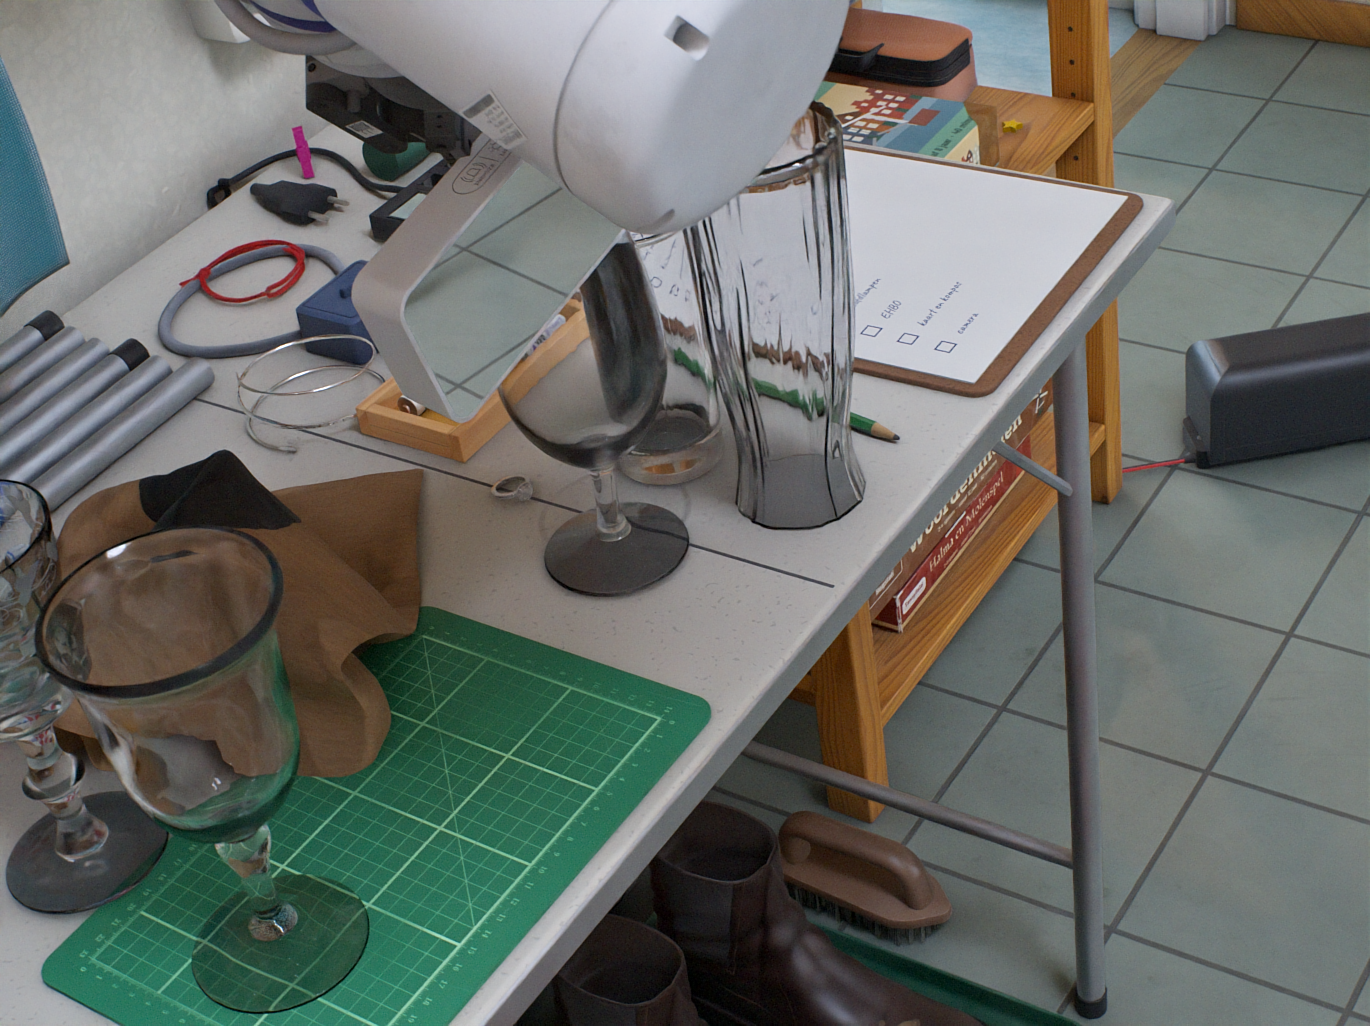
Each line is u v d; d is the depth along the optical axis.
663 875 1.639
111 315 1.362
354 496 1.143
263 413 1.242
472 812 0.949
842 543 1.067
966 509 1.987
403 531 1.109
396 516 1.121
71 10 1.347
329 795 0.971
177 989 0.889
